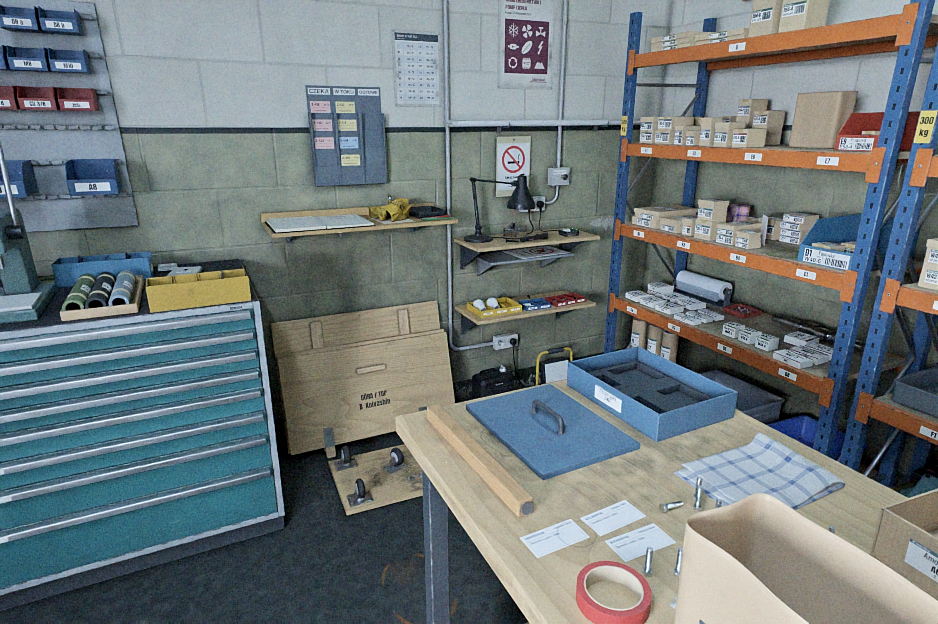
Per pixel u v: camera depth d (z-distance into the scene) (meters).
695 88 3.140
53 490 1.867
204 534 2.156
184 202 2.461
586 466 1.129
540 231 3.221
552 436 1.208
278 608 1.950
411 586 2.035
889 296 1.912
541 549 0.912
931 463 2.364
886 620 0.501
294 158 2.597
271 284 2.709
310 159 2.627
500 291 3.262
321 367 2.770
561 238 3.031
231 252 2.595
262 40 2.417
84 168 2.263
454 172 2.942
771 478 1.084
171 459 1.998
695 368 3.414
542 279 3.363
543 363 3.341
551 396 1.382
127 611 1.948
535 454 1.144
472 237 2.959
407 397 2.950
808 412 2.807
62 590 2.026
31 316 1.794
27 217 2.242
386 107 2.707
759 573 0.612
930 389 2.085
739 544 0.600
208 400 1.998
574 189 3.283
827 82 2.518
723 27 2.939
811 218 2.495
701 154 2.513
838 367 2.099
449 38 2.744
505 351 3.394
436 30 2.708
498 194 3.067
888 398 2.029
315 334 2.815
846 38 1.930
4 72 2.100
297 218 2.612
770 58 2.685
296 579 2.070
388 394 2.909
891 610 0.497
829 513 1.000
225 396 2.026
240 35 2.380
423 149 2.839
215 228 2.539
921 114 1.767
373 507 2.433
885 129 1.859
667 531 0.953
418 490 2.516
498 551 0.909
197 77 2.356
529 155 3.081
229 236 2.573
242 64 2.411
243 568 2.122
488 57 2.851
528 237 2.948
